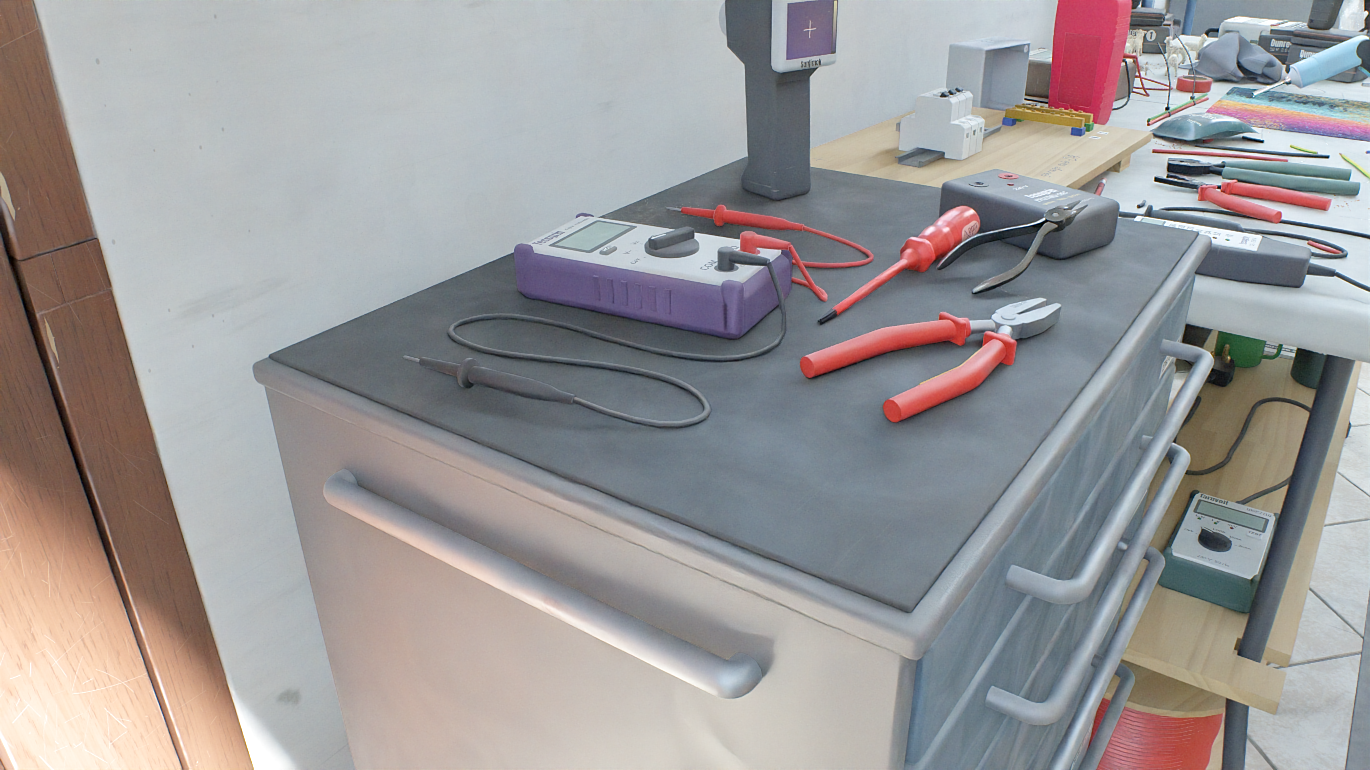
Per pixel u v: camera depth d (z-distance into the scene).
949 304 0.710
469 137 0.837
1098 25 1.329
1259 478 1.415
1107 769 1.372
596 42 0.934
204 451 0.709
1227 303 0.892
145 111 0.615
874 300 0.719
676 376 0.619
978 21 1.677
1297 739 1.447
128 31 0.594
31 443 0.611
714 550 0.470
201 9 0.626
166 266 0.652
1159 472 1.436
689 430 0.560
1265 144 1.332
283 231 0.716
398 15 0.748
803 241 0.833
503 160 0.875
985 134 1.246
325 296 0.760
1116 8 1.304
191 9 0.621
